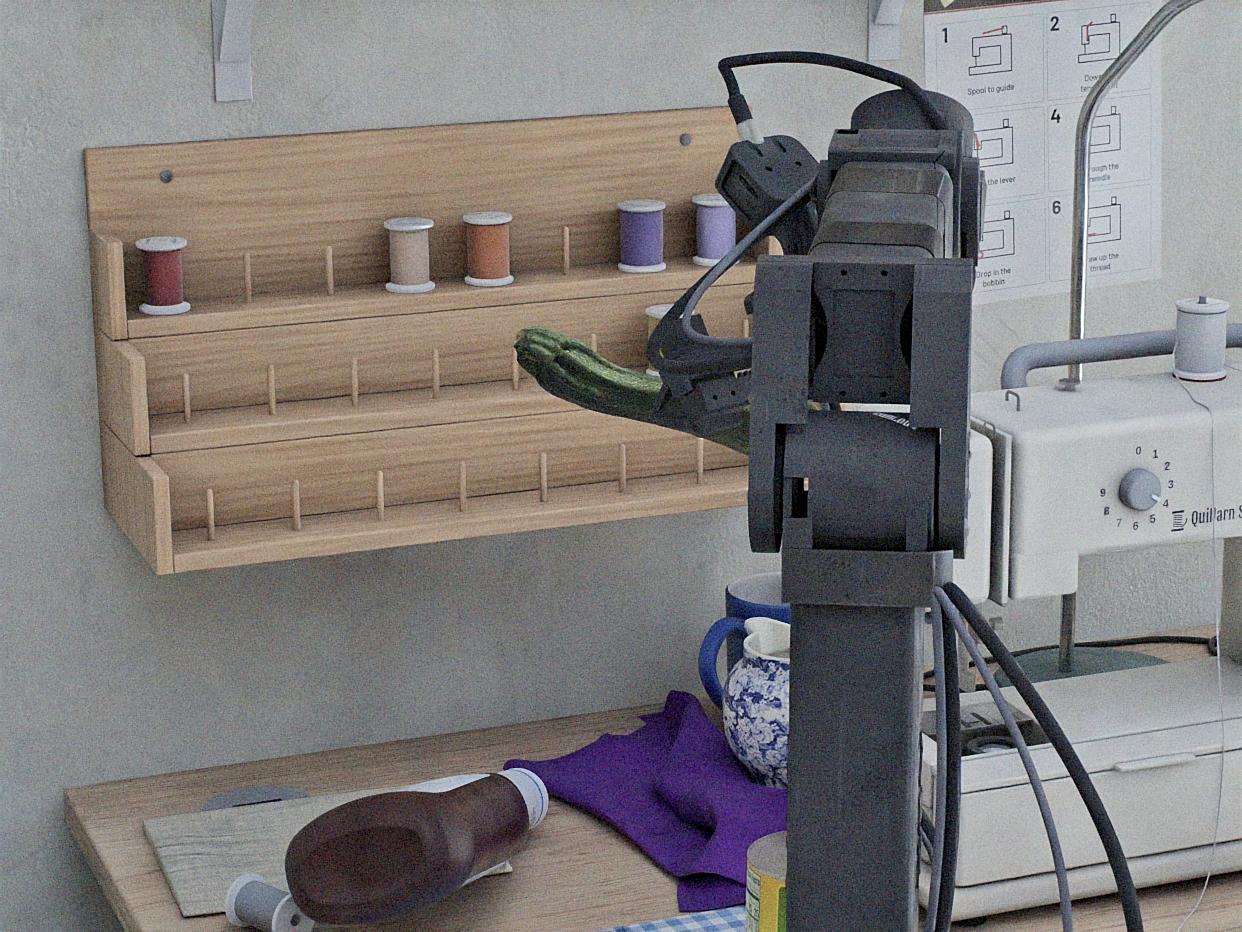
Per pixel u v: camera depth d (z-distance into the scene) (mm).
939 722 1141
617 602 2057
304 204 1893
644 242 1942
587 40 1947
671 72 1975
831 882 1173
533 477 1890
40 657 1913
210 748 1972
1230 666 1841
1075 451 1668
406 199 1918
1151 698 1786
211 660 1957
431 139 1914
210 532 1788
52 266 1853
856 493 1139
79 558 1907
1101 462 1676
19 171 1831
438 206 1927
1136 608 2219
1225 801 1723
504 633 2031
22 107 1822
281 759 1964
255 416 1834
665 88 1976
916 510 1137
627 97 1967
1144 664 2063
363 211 1909
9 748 1921
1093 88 1935
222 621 1953
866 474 1139
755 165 1491
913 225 1206
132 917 1724
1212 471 1702
